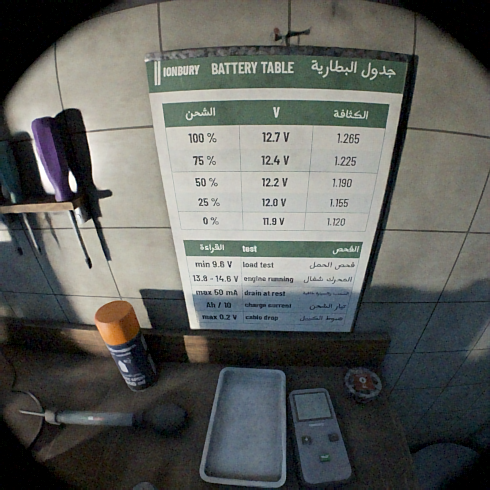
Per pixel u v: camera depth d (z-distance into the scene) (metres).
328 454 0.367
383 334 0.507
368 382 0.480
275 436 0.423
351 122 0.302
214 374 0.534
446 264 0.423
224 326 0.489
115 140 0.337
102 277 0.465
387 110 0.292
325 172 0.335
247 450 0.403
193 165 0.337
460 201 0.363
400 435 0.414
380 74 0.271
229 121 0.307
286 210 0.365
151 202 0.385
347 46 0.271
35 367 0.528
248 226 0.380
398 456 0.384
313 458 0.366
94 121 0.324
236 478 0.365
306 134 0.312
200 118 0.306
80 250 0.435
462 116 0.301
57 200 0.347
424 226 0.388
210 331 0.520
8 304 0.520
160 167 0.339
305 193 0.351
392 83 0.275
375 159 0.323
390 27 0.255
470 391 0.637
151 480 0.359
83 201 0.369
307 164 0.331
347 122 0.302
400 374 0.589
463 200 0.362
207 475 0.366
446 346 0.534
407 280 0.443
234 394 0.492
